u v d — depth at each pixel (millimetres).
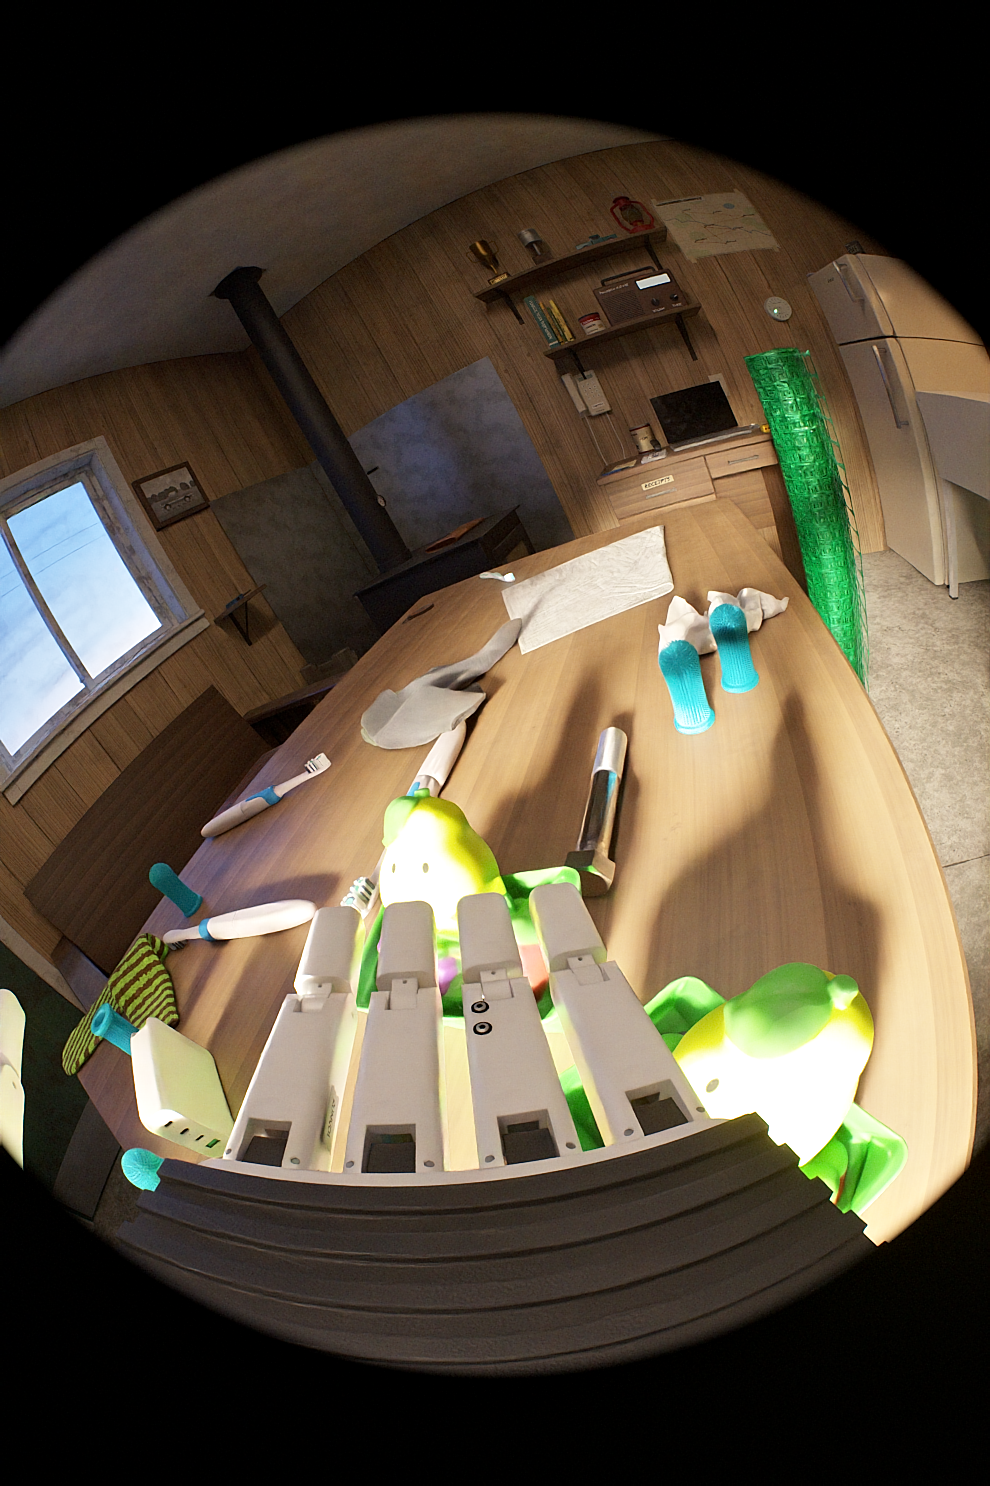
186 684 1643
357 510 1810
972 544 1110
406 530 2487
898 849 178
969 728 871
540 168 955
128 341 1068
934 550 1221
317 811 484
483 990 93
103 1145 800
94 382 1119
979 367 599
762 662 347
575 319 1552
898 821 188
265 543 2039
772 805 243
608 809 279
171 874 419
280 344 1369
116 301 747
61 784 1134
